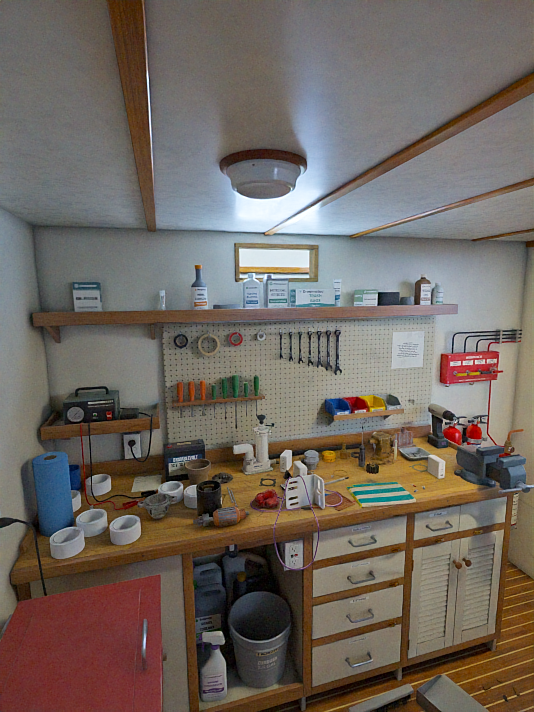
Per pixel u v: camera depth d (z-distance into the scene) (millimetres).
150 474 1823
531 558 2367
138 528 1343
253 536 1384
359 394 2096
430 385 2212
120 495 1628
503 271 2260
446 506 1649
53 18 409
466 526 1699
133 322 1582
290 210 1361
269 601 1782
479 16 413
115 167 885
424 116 646
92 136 712
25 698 812
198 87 548
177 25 421
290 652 1743
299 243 1907
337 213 1420
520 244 2264
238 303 1870
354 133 711
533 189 1116
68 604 1058
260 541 1434
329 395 2048
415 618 1696
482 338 2291
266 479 1758
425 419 2238
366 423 2135
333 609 1570
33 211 1331
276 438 2029
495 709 1627
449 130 678
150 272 1742
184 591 1382
